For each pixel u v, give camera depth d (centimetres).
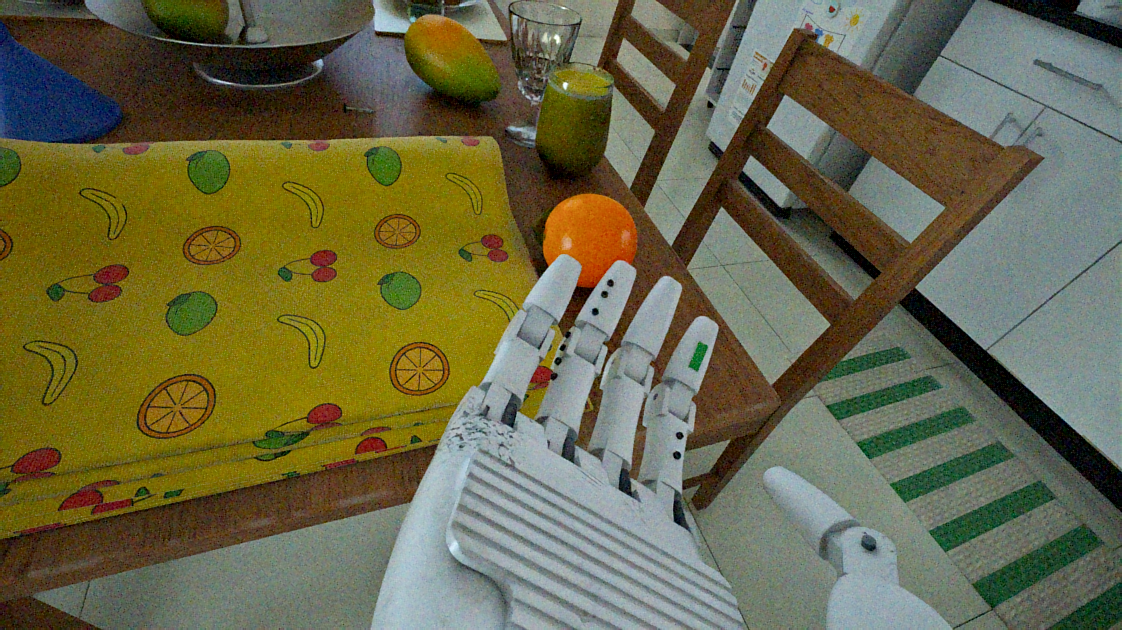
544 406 14.8
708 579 11.2
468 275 39.7
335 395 30.7
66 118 45.6
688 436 70.6
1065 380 129.3
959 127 53.9
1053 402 132.3
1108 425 122.4
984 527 117.8
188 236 37.6
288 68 61.3
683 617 9.7
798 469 121.7
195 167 39.4
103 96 49.6
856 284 180.6
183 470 26.5
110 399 28.3
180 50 50.4
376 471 29.0
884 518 116.0
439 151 45.7
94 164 37.7
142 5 53.4
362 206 42.3
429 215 43.4
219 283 35.6
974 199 52.5
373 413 30.3
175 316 33.0
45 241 34.9
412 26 60.7
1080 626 104.7
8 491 24.5
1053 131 125.2
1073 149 122.0
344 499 27.6
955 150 54.4
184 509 26.0
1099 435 124.3
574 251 37.7
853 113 64.6
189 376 30.0
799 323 160.4
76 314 32.0
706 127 259.6
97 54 59.0
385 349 33.7
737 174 85.8
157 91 55.2
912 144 58.3
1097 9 115.7
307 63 58.5
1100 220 119.1
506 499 9.4
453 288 38.5
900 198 164.1
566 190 53.7
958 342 159.2
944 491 123.2
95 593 83.5
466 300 37.7
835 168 187.3
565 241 37.8
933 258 56.9
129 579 85.6
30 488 24.8
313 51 55.1
